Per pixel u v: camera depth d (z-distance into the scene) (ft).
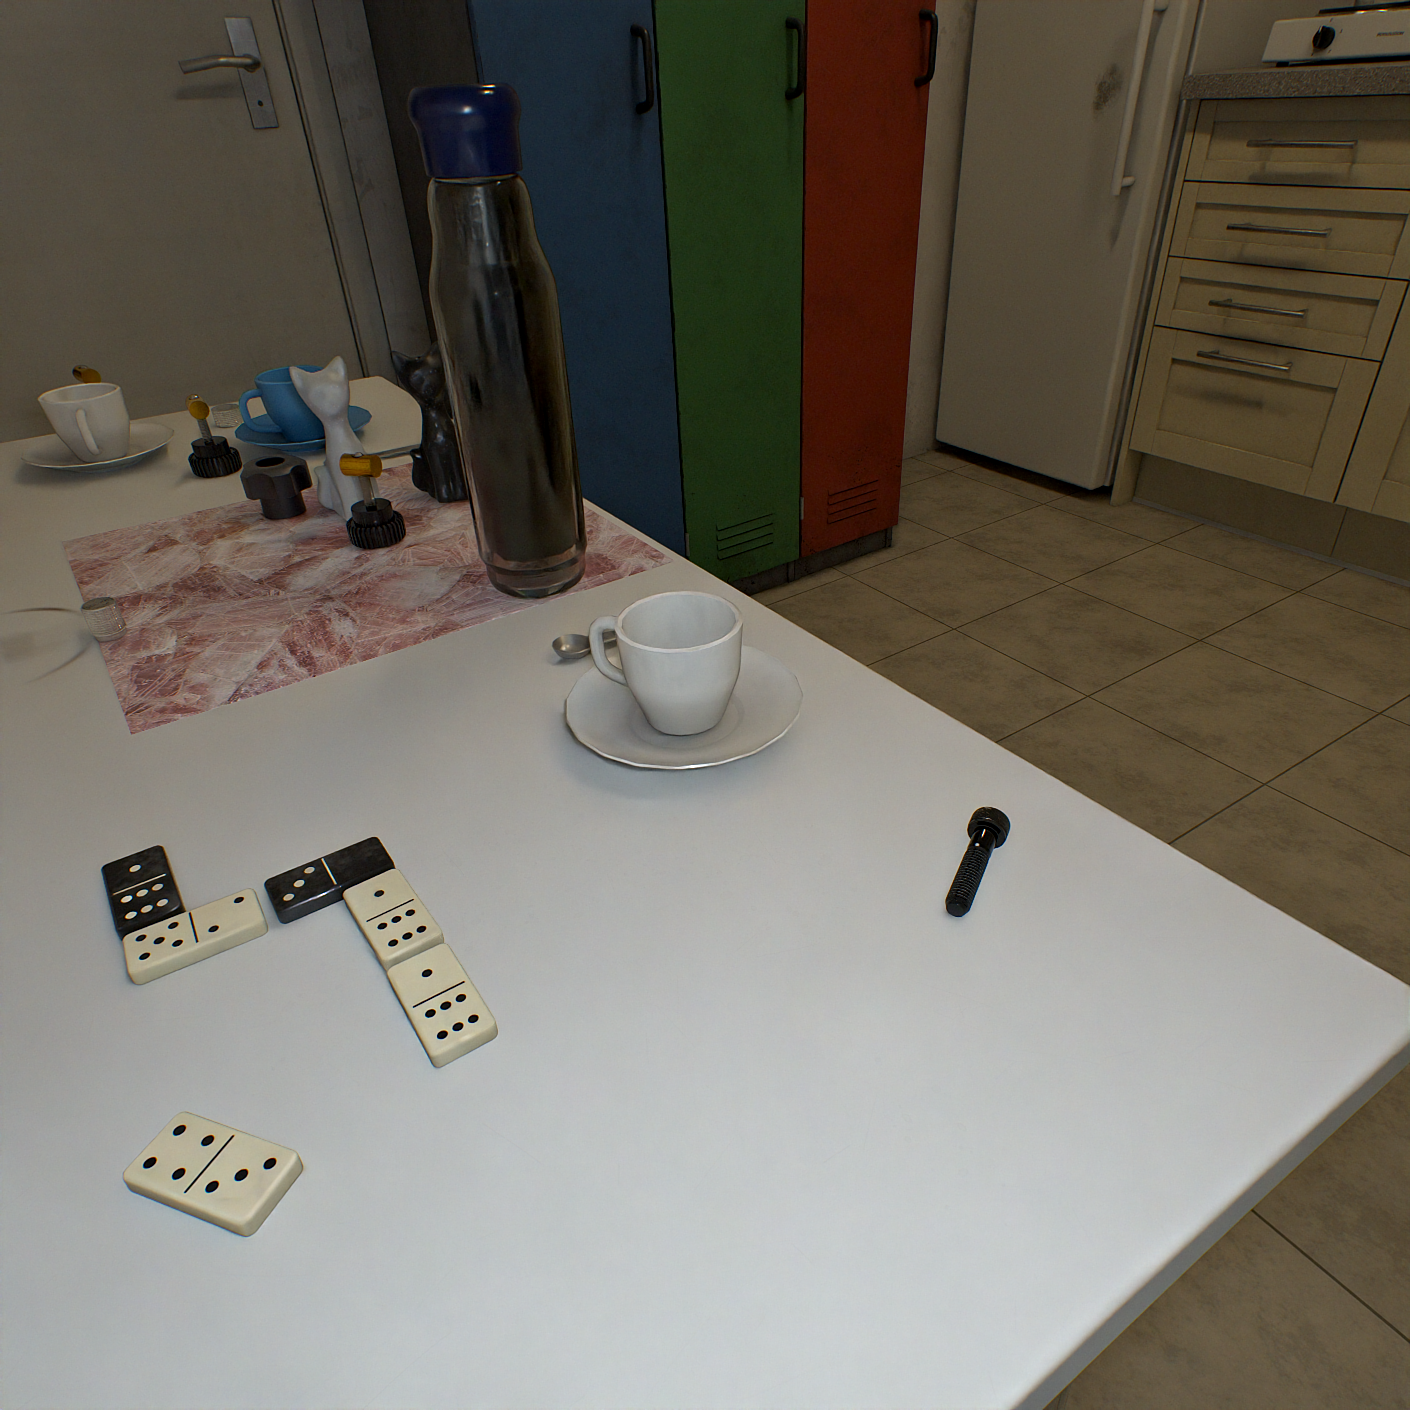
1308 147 6.255
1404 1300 3.138
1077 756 5.499
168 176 5.552
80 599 2.180
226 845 1.457
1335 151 6.292
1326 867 4.699
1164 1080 1.060
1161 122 6.912
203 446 2.769
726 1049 1.115
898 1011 1.147
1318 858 4.751
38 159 5.238
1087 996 1.154
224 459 2.791
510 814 1.484
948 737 1.595
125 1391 0.865
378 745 1.655
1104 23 7.006
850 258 6.430
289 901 1.313
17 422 5.652
